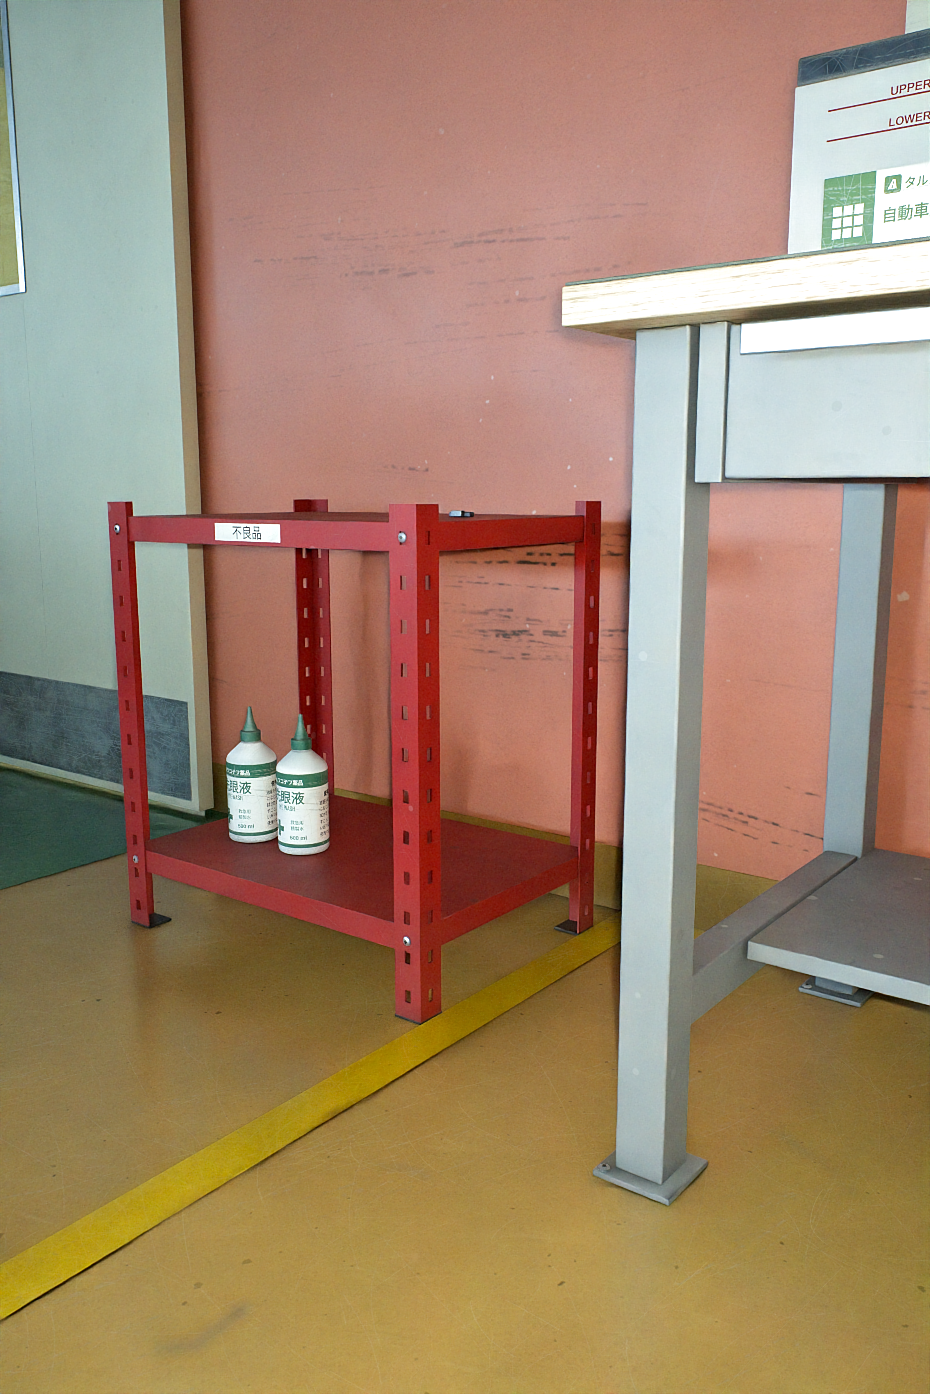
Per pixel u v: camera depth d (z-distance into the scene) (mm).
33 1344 878
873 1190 1069
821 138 992
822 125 990
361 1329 893
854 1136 1158
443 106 1760
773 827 1603
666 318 897
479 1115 1198
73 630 2450
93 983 1521
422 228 1816
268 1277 953
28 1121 1189
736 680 1605
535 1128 1174
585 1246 991
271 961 1590
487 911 1490
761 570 1560
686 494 953
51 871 1963
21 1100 1230
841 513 1483
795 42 1433
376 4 1807
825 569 1506
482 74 1710
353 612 2025
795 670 1551
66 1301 925
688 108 1528
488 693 1871
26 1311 914
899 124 952
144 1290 937
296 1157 1124
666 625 977
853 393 855
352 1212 1038
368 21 1821
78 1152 1133
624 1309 915
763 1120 1187
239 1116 1197
